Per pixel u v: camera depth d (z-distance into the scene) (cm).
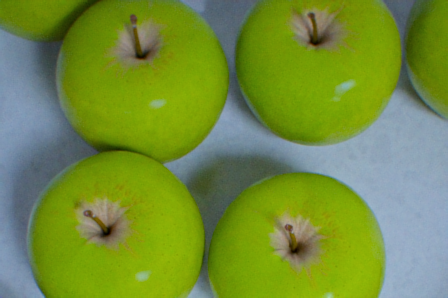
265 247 36.7
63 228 36.9
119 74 38.3
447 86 40.7
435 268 43.5
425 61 40.8
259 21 39.7
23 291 42.8
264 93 39.7
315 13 39.6
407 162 44.8
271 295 36.5
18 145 44.6
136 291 36.6
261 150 44.8
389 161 44.8
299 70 38.8
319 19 39.7
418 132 45.2
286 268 36.5
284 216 37.2
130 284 36.5
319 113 39.5
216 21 46.4
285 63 38.9
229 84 45.6
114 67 38.4
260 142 44.9
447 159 44.9
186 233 37.4
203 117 39.8
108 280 36.4
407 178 44.6
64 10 41.4
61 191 37.4
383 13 39.6
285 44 39.1
